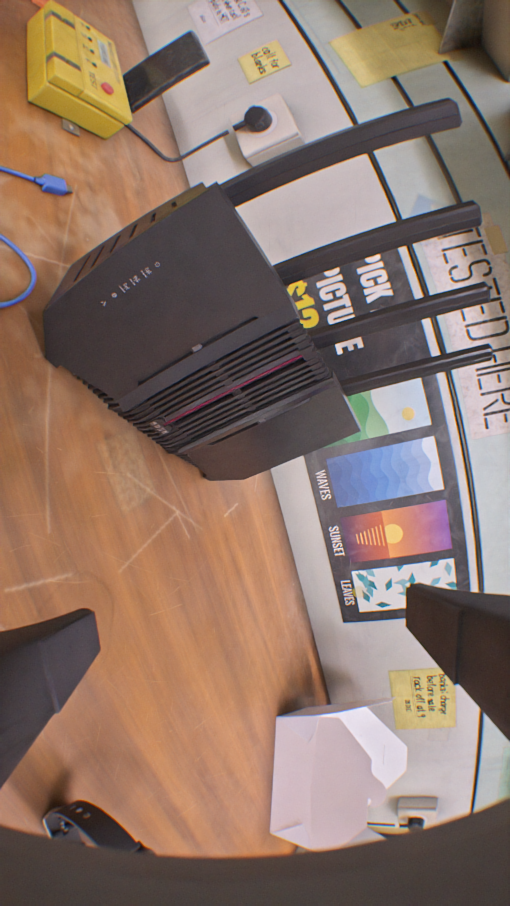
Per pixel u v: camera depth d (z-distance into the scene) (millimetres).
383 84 355
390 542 503
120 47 395
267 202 475
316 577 567
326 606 570
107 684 241
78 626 82
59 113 272
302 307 489
